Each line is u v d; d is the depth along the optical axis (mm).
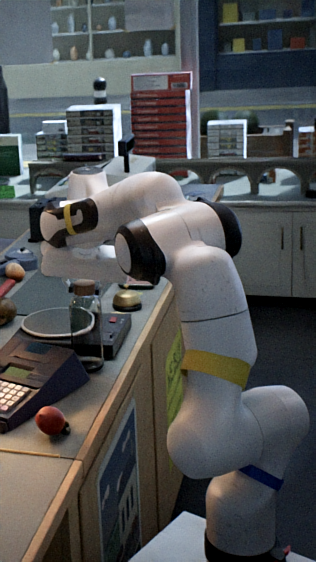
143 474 2464
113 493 2119
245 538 1440
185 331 1435
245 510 1431
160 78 5371
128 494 2279
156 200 1544
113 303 2528
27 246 3200
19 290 2727
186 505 3172
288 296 4866
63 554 1815
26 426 1886
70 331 2244
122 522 2217
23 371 2033
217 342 1396
